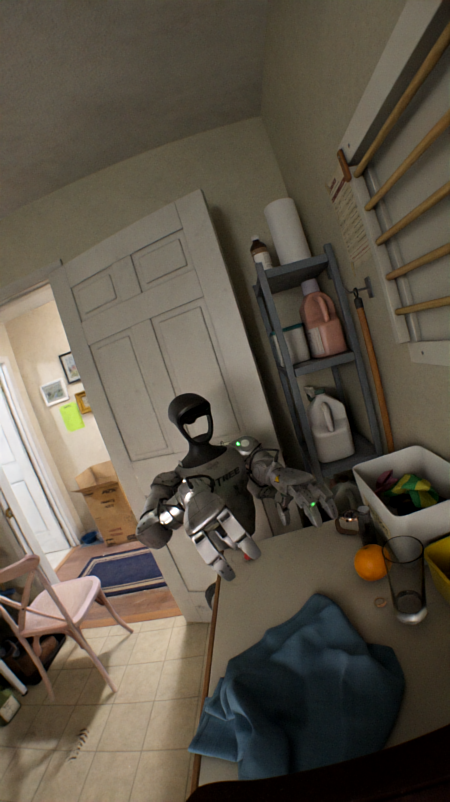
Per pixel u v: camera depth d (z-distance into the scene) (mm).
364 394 1049
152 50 747
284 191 1284
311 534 763
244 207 1299
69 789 830
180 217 1095
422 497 568
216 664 470
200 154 1252
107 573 2364
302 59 653
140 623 1733
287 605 561
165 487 802
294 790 197
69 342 1365
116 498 2725
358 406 1304
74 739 1042
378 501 581
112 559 2568
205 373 1232
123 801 782
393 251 615
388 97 388
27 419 2793
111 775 879
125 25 636
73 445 2993
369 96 424
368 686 343
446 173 395
